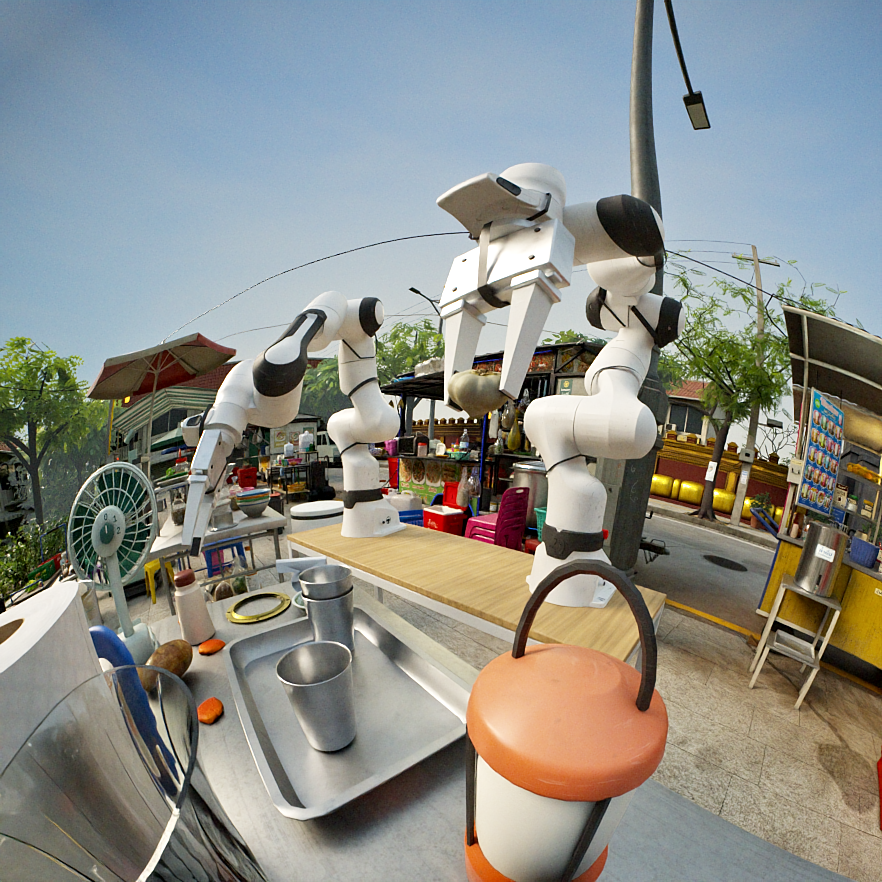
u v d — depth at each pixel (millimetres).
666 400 1537
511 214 176
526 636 156
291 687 248
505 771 124
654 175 723
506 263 196
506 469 5321
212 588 1620
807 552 1633
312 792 253
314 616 391
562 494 606
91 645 67
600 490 605
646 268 339
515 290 197
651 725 133
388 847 226
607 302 533
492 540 2353
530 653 161
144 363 1351
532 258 181
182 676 336
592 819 126
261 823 212
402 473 4532
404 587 716
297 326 411
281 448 8659
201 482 369
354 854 214
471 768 158
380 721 345
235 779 240
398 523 1109
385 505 1026
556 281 194
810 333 853
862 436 1721
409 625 536
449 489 3889
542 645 177
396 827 243
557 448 585
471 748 152
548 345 2501
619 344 570
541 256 178
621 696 135
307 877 185
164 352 1504
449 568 800
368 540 962
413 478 4386
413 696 388
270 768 238
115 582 242
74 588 57
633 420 498
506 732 126
